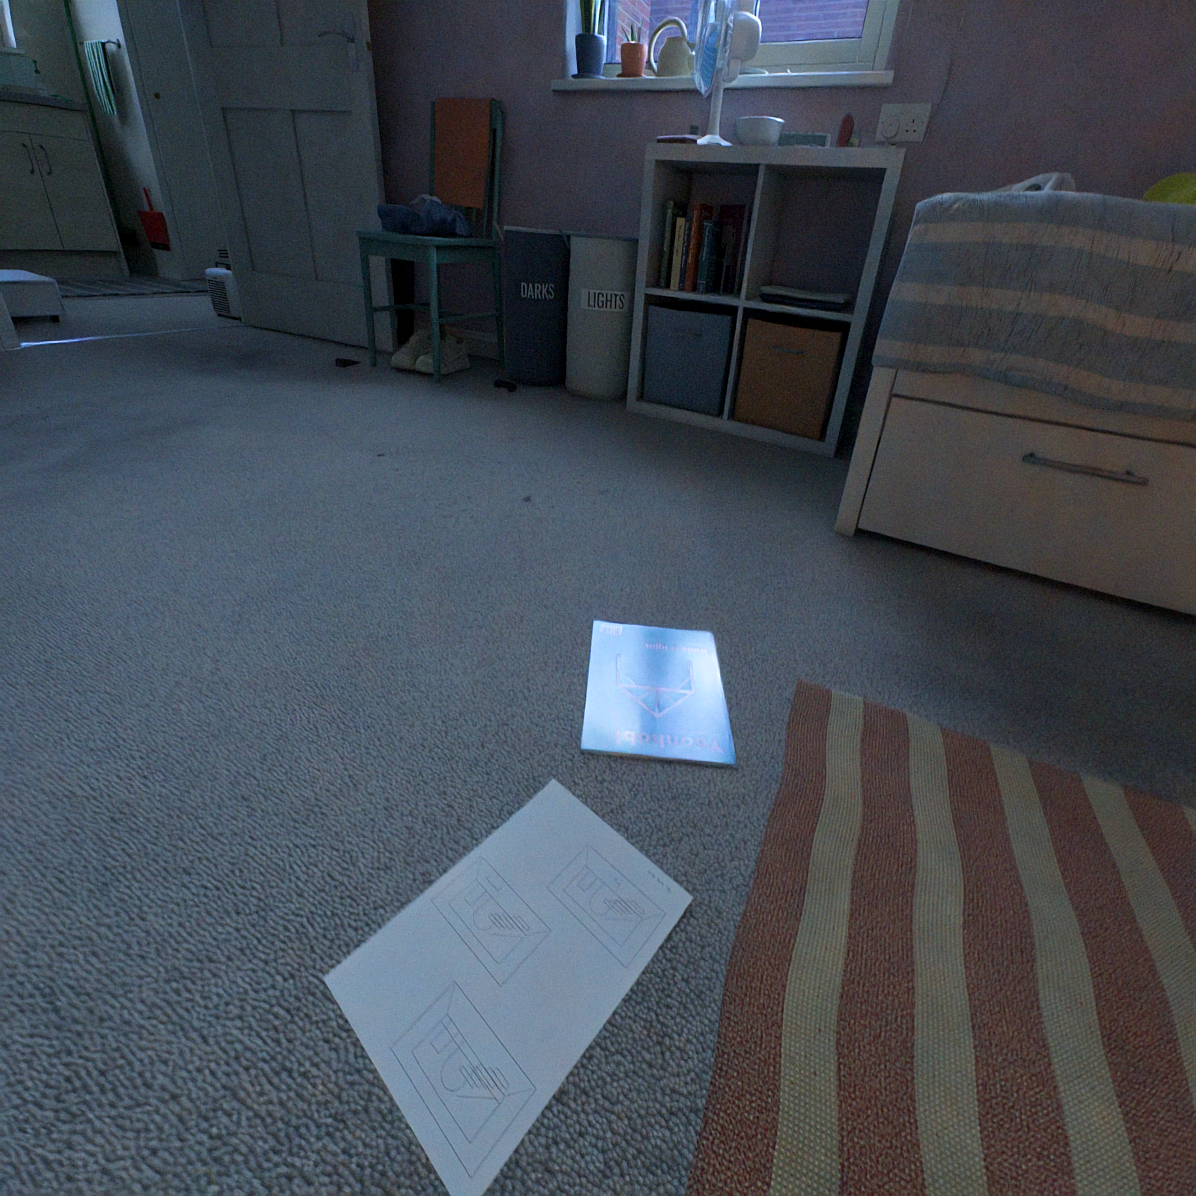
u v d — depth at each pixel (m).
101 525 1.153
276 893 0.567
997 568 1.299
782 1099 0.451
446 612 0.992
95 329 2.683
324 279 2.744
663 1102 0.454
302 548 1.137
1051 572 1.215
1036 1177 0.429
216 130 2.669
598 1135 0.434
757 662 0.941
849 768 0.749
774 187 1.853
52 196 3.815
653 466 1.686
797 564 1.240
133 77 3.877
